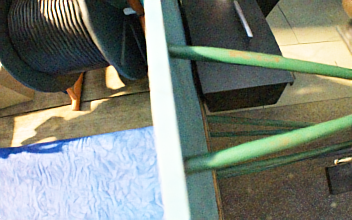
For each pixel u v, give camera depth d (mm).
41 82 379
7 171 484
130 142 451
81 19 285
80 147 470
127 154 442
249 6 491
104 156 451
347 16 1155
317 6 1218
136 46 410
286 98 1055
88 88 551
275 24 1217
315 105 1015
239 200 932
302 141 202
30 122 551
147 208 419
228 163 190
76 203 448
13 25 295
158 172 430
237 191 948
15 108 580
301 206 870
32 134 537
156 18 238
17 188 481
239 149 194
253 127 1036
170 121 192
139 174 436
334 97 1009
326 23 1162
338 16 1166
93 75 563
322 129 208
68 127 522
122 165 444
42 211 453
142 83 526
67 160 465
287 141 199
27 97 554
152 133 456
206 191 290
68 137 513
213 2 514
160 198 422
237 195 942
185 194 169
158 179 429
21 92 533
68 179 467
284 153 968
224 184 969
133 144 447
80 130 513
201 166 185
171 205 167
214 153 192
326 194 865
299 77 1079
